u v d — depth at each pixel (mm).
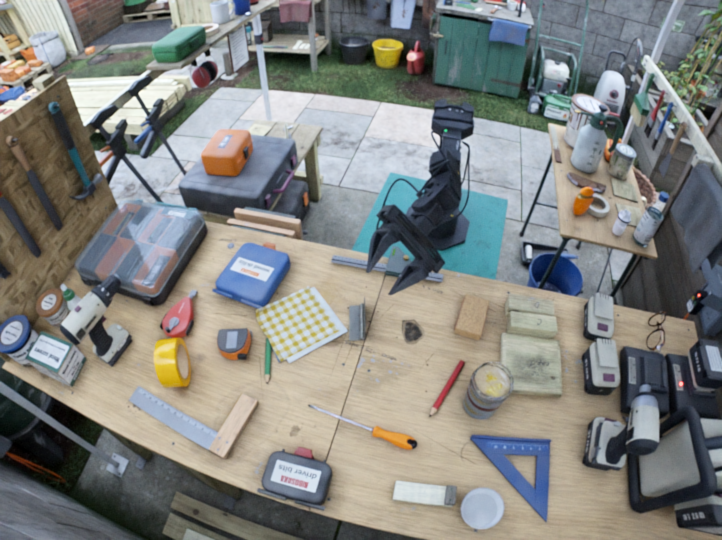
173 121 3342
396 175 1542
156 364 860
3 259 891
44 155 964
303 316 1069
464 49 3338
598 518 718
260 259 1141
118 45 4960
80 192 1144
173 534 1369
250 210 1336
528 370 945
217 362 984
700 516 588
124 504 1444
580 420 875
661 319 1047
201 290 1124
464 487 794
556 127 1948
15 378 1239
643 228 1376
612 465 728
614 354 901
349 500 781
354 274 1162
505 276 2262
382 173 2828
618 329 1033
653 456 715
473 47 3301
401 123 3247
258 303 1065
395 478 812
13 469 1387
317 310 1081
